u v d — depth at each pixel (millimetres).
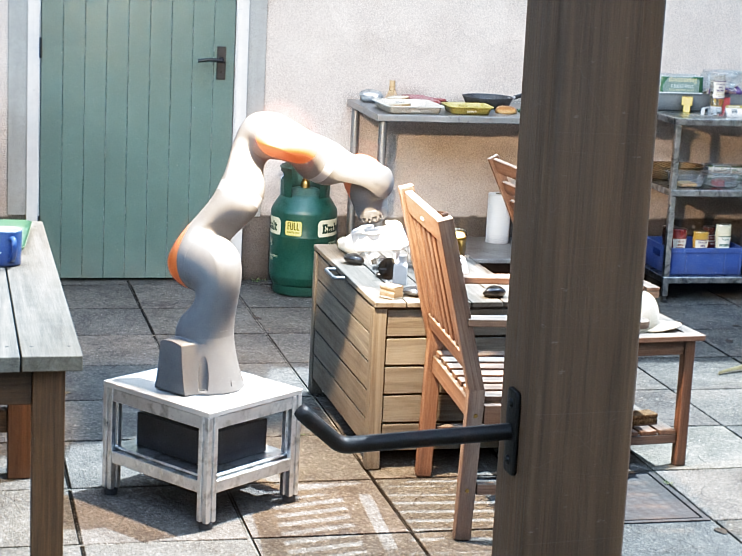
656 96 958
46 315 4059
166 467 4991
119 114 7920
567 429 985
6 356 3681
